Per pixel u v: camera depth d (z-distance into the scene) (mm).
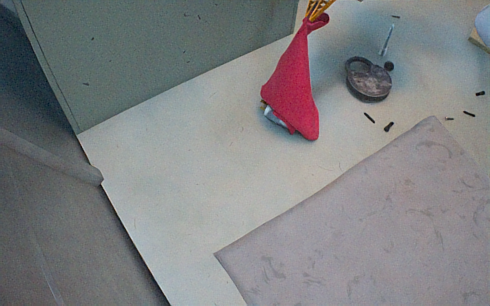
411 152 777
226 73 883
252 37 881
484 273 640
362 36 959
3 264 361
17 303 339
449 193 730
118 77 744
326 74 888
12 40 808
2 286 336
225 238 686
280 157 773
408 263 658
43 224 486
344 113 831
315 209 712
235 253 668
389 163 764
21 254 402
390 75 892
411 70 904
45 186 558
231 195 729
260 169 758
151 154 772
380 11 1016
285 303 623
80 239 547
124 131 799
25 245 420
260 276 647
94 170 725
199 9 732
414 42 957
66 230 529
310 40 945
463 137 805
